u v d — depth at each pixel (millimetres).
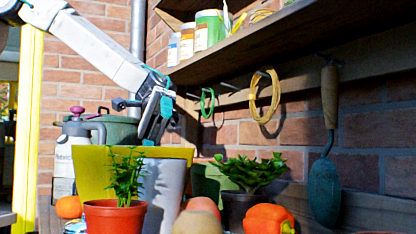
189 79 1384
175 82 1460
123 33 2404
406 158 685
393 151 715
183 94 1528
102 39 1041
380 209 683
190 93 1518
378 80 752
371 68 713
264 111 1124
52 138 2249
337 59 795
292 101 1003
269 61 1057
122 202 643
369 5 628
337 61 775
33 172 2402
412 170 673
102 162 775
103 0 2368
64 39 1048
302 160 955
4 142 7474
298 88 910
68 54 2295
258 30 781
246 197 817
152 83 1021
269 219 723
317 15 682
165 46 2045
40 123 2230
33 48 2420
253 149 1173
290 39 837
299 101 976
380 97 747
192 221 245
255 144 1160
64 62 2283
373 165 754
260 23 770
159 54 2129
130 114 2320
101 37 1049
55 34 1051
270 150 1087
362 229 718
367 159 769
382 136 737
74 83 2301
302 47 901
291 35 807
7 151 8030
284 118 1031
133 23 2344
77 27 1034
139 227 637
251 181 821
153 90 939
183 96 1528
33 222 2394
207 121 1491
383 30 744
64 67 2282
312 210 767
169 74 1299
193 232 242
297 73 916
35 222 2206
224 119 1357
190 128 1514
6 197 7278
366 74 723
